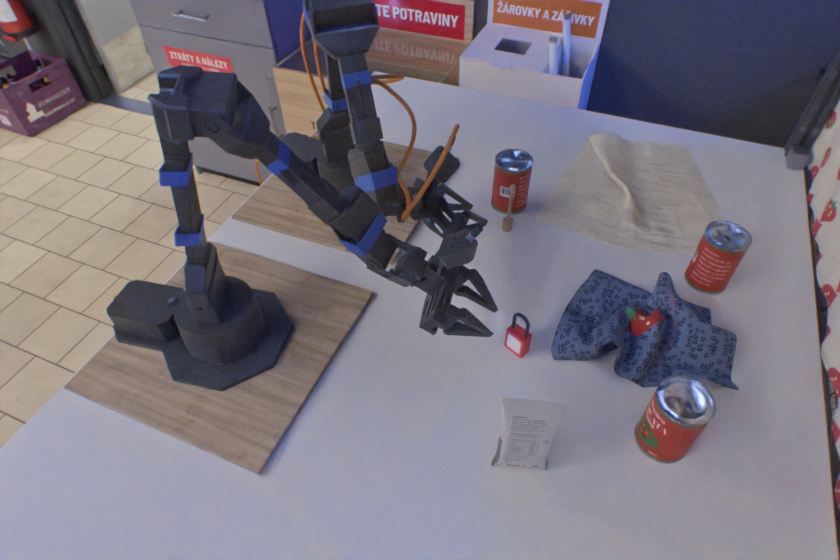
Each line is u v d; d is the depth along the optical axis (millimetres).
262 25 1996
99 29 3119
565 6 1899
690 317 870
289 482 760
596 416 824
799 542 696
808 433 799
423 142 1329
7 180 2781
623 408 832
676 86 1950
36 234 2495
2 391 1925
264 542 705
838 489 731
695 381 735
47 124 3098
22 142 3021
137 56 3405
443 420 823
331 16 812
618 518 721
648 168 1244
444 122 1390
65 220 2560
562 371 879
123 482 761
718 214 1134
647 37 1877
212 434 800
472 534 710
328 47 819
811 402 833
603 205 1158
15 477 767
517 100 1460
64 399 853
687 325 867
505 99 1465
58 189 2724
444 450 790
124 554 696
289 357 892
